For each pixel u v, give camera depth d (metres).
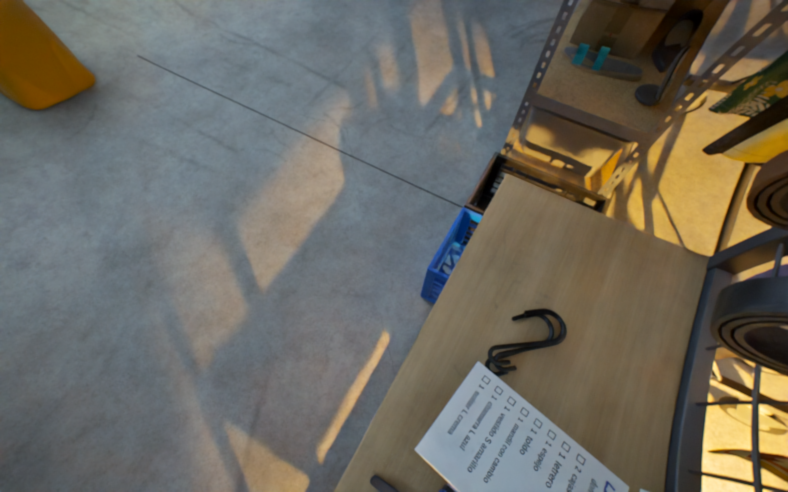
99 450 1.303
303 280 1.563
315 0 2.350
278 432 1.322
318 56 2.138
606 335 0.559
